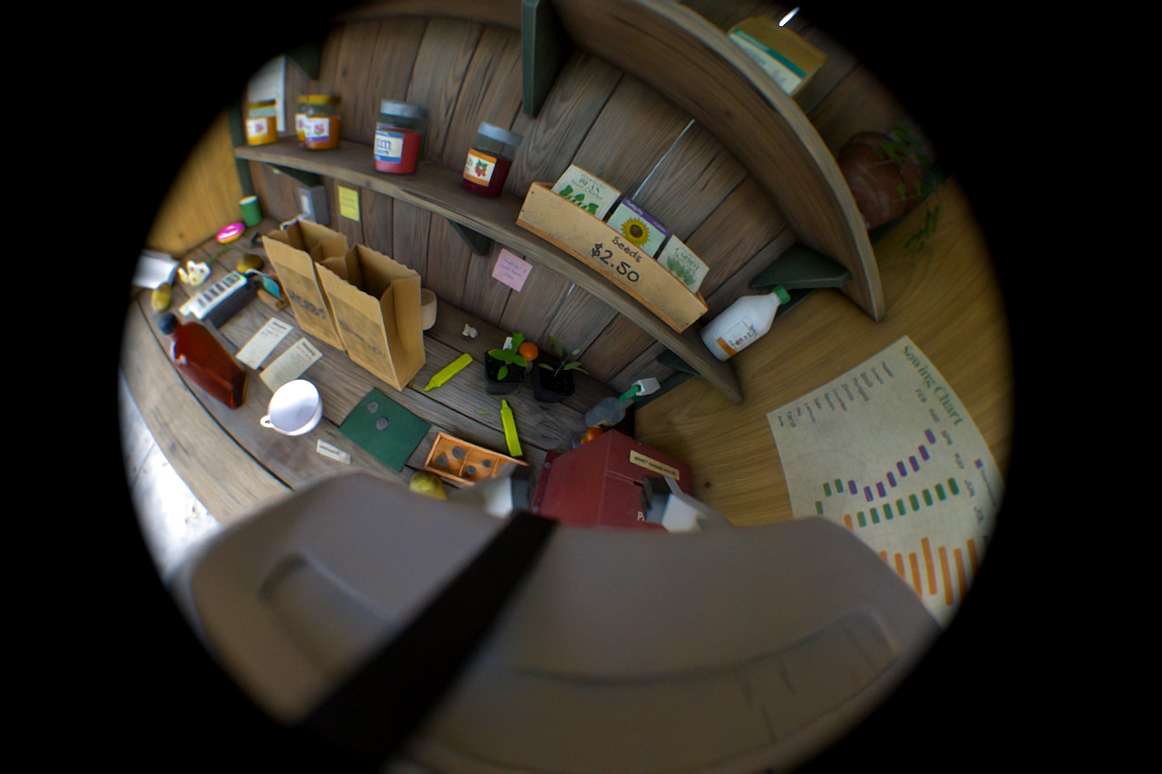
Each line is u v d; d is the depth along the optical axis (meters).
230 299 0.157
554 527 0.053
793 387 0.264
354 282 0.248
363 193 0.293
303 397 0.243
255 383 0.197
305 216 0.267
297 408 0.235
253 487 0.143
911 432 0.084
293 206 0.274
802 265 0.224
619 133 0.206
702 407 0.442
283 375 0.239
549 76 0.133
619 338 0.536
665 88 0.123
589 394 0.627
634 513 0.258
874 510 0.099
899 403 0.105
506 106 0.184
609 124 0.197
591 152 0.238
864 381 0.156
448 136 0.221
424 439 0.358
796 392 0.257
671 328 0.300
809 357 0.249
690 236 0.312
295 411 0.231
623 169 0.252
